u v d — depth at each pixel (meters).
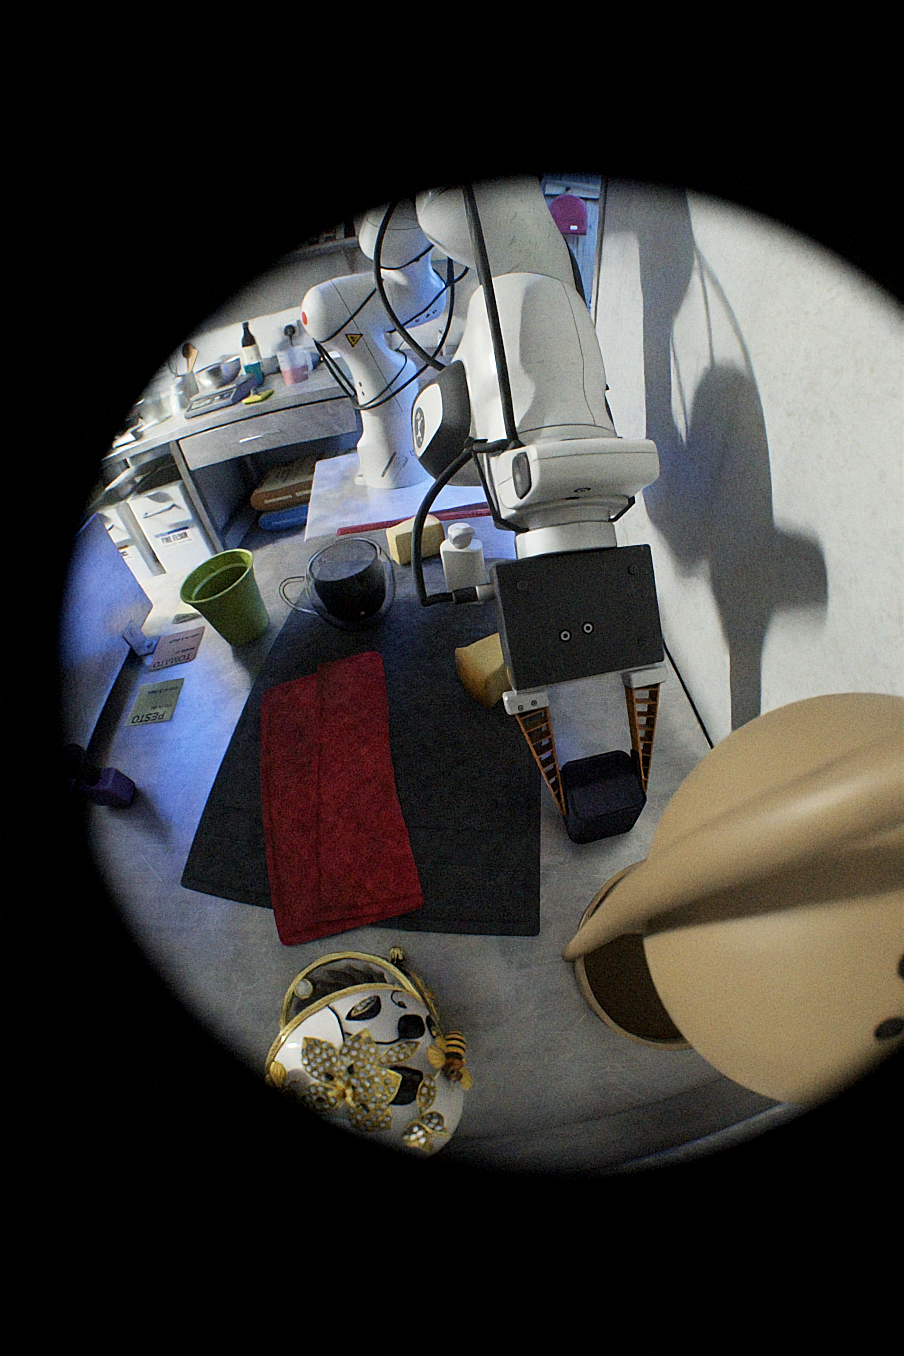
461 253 0.265
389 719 0.375
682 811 0.103
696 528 0.357
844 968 0.055
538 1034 0.228
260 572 0.517
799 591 0.244
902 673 0.175
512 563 0.247
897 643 0.176
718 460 0.302
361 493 0.726
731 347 0.247
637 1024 0.229
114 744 0.330
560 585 0.256
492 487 0.246
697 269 0.250
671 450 0.372
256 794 0.316
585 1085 0.207
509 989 0.247
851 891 0.060
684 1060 0.217
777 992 0.061
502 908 0.280
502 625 0.253
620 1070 0.214
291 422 1.254
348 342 0.513
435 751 0.358
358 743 0.345
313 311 0.446
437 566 0.521
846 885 0.061
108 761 0.317
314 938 0.250
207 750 0.342
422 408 0.277
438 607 0.472
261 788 0.320
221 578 0.419
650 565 0.267
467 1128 0.183
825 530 0.212
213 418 1.130
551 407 0.217
